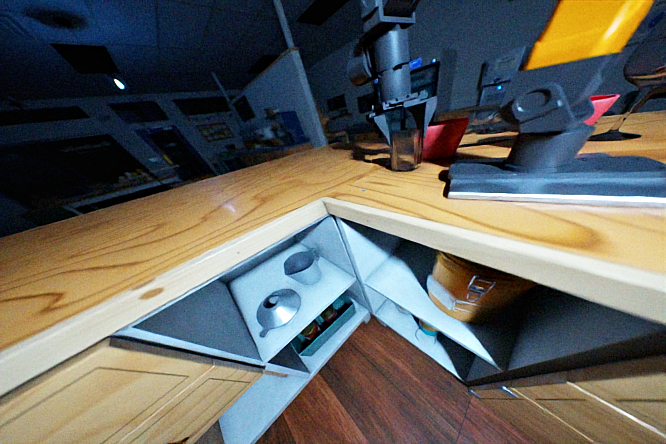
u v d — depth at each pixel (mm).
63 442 188
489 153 384
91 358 178
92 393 189
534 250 142
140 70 3289
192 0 2018
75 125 3894
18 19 1803
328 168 549
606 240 137
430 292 457
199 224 329
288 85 2636
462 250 182
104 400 199
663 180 174
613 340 160
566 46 156
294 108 2866
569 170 211
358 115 4978
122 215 502
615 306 124
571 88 166
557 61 163
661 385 134
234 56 3498
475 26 2666
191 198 531
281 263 708
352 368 741
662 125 339
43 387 162
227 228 289
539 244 146
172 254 246
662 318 111
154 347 227
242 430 528
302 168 627
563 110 172
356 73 339
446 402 609
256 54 3604
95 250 310
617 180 189
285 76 2558
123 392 210
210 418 327
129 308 187
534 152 212
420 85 3198
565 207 180
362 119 4978
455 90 3288
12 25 1840
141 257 255
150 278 205
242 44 3130
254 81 3104
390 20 254
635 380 146
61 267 275
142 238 319
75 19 1948
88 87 3517
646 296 109
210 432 506
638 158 207
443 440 542
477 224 182
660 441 170
